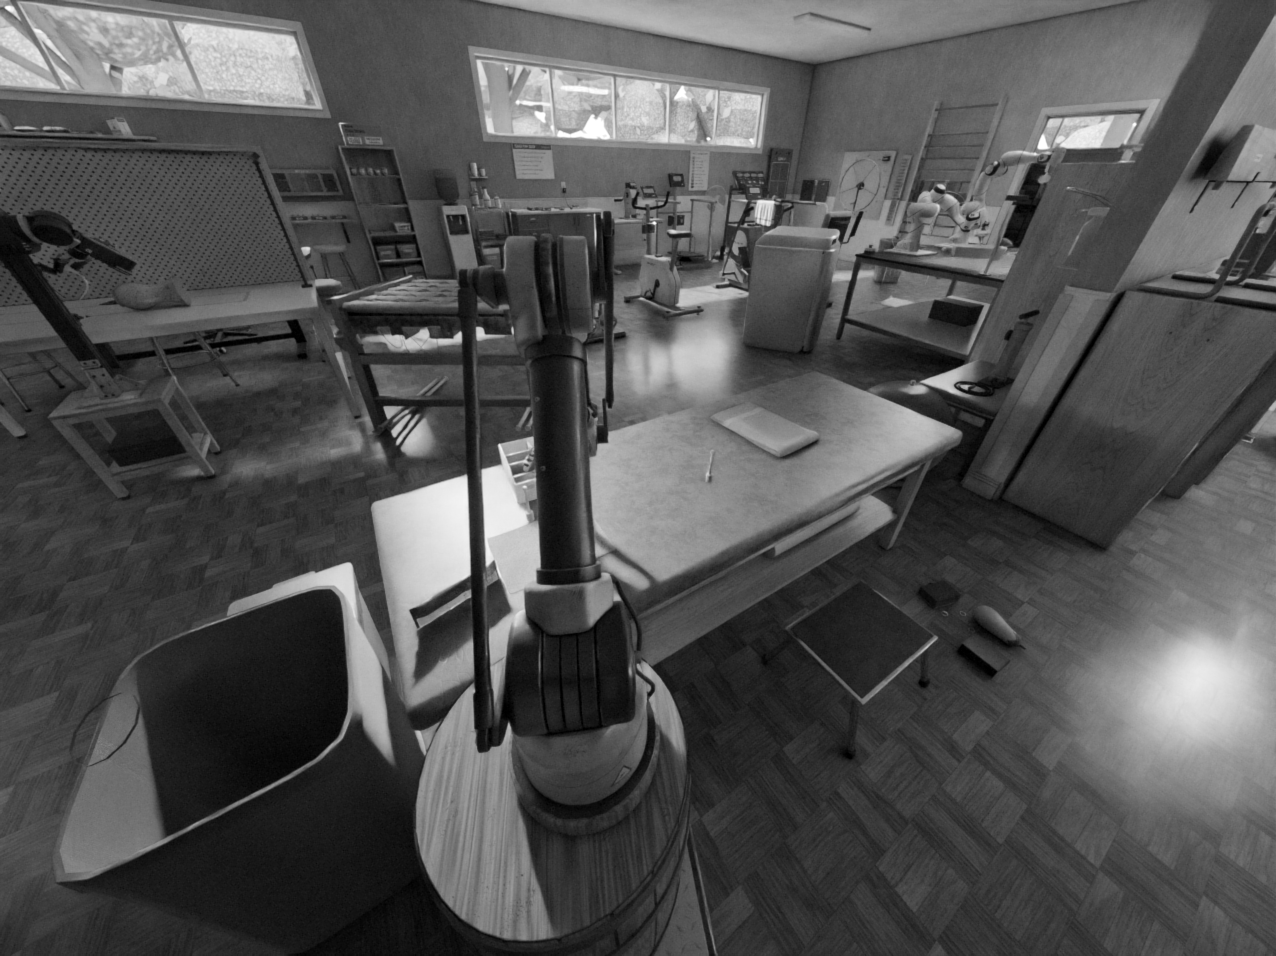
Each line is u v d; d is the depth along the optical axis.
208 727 0.945
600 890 0.479
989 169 3.981
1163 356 1.659
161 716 0.846
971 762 1.249
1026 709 1.376
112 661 1.465
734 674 1.458
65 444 2.577
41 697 1.363
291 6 4.397
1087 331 1.770
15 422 2.593
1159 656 1.535
